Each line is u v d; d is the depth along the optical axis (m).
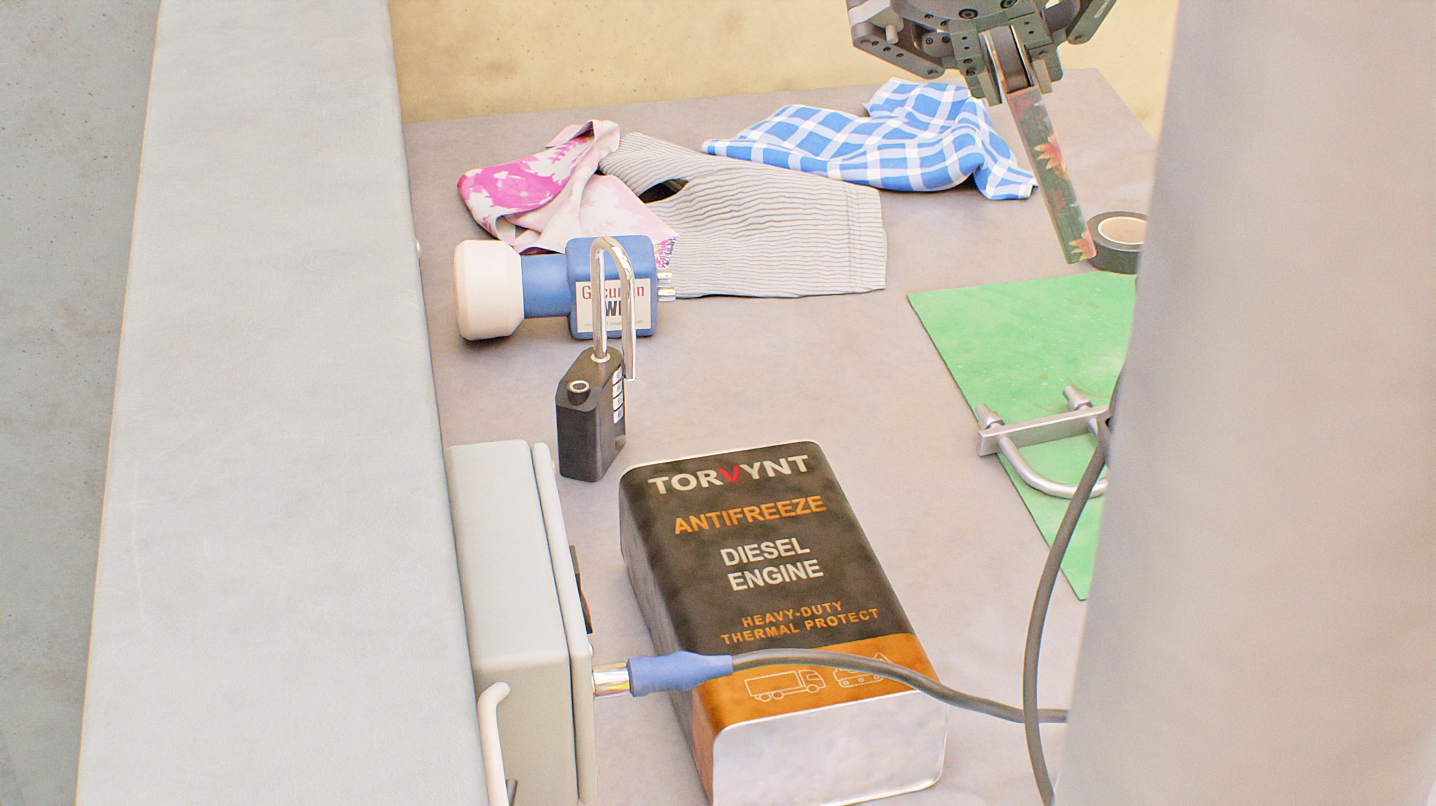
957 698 0.825
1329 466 0.129
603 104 1.464
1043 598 0.740
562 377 1.053
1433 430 0.126
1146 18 1.506
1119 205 1.326
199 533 0.662
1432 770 0.155
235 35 0.987
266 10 1.012
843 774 0.871
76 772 1.762
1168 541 0.140
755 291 1.227
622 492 0.977
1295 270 0.122
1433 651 0.140
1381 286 0.120
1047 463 1.087
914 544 1.032
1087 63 1.521
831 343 1.186
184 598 0.635
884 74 1.493
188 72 0.952
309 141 0.892
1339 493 0.130
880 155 1.348
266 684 0.603
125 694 0.598
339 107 0.920
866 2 0.881
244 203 0.846
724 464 0.981
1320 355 0.124
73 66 1.359
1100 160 1.378
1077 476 1.077
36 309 1.470
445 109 1.441
